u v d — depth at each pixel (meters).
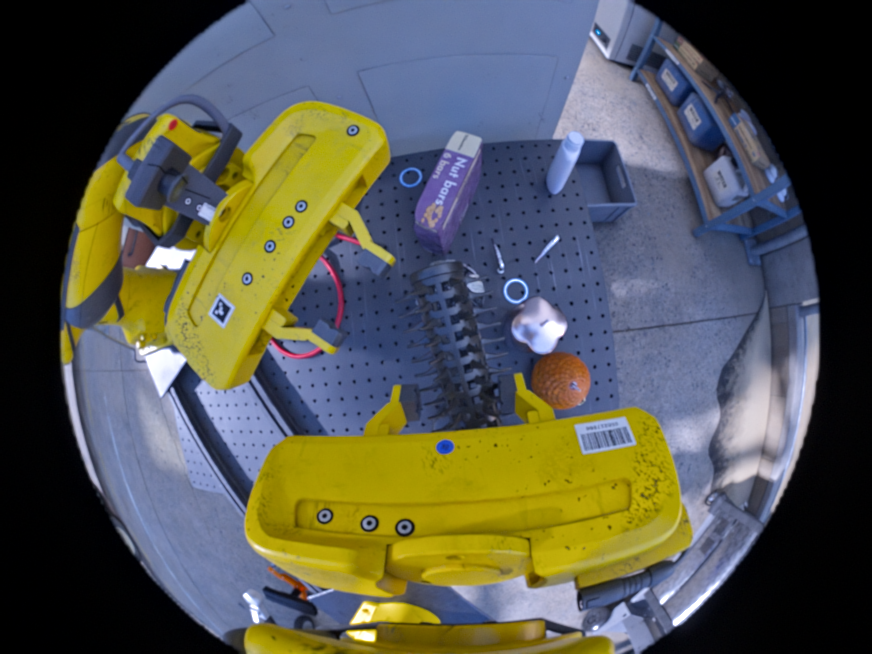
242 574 1.267
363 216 0.511
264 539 0.096
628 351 1.164
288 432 0.475
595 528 0.093
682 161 1.165
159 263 0.515
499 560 0.092
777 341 0.998
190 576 1.314
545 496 0.113
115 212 0.123
